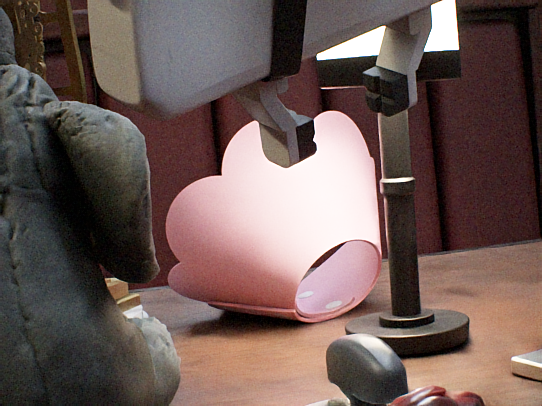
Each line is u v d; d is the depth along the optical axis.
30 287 0.565
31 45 0.838
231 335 0.900
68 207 0.613
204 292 0.934
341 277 0.995
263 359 0.815
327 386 0.731
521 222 1.716
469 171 1.696
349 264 1.001
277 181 0.890
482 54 1.701
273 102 0.442
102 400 0.564
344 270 1.001
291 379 0.755
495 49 1.706
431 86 1.697
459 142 1.692
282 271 0.882
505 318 0.876
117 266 0.630
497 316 0.885
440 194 1.706
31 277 0.568
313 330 0.894
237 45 0.412
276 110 0.445
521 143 1.715
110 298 0.598
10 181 0.584
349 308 0.936
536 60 1.719
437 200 1.694
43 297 0.566
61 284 0.575
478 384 0.704
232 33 0.409
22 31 0.839
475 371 0.734
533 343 0.791
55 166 0.603
